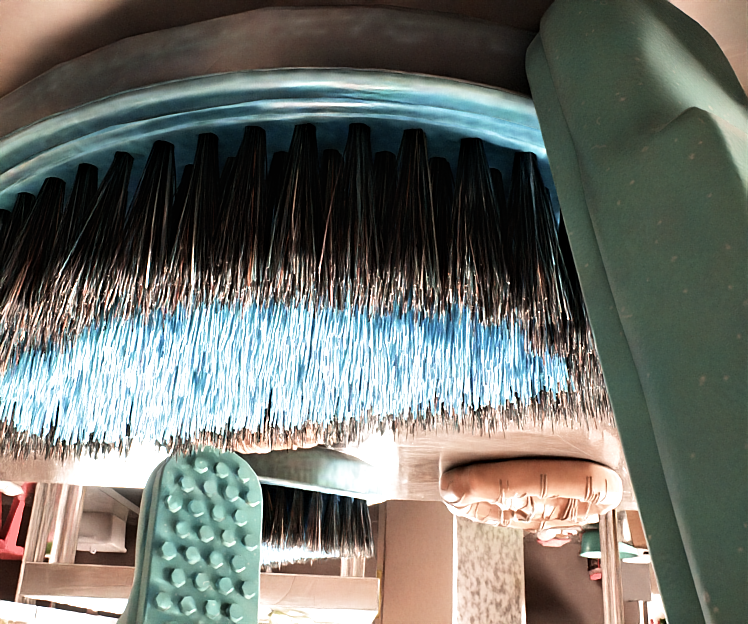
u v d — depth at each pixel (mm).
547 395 105
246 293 85
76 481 379
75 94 91
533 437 270
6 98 101
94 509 4475
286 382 108
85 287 90
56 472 361
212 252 83
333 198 88
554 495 292
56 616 3328
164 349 102
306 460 257
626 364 57
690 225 55
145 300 92
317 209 84
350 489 258
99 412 123
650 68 68
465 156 83
